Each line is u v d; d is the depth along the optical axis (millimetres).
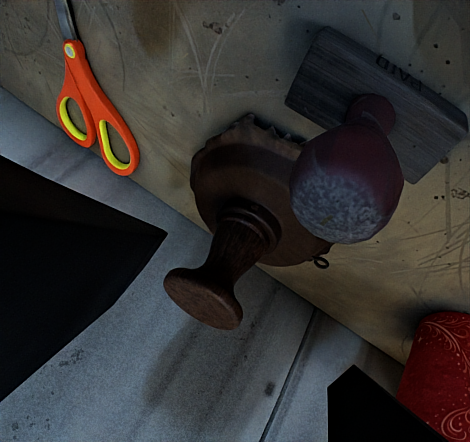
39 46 194
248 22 127
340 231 80
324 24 114
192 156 203
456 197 137
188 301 151
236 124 163
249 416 205
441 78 107
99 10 154
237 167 157
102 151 234
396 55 110
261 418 206
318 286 238
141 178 248
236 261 155
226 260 154
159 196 254
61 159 246
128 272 54
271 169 152
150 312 216
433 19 95
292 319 252
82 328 52
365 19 106
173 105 180
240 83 150
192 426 190
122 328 204
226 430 195
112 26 158
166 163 220
